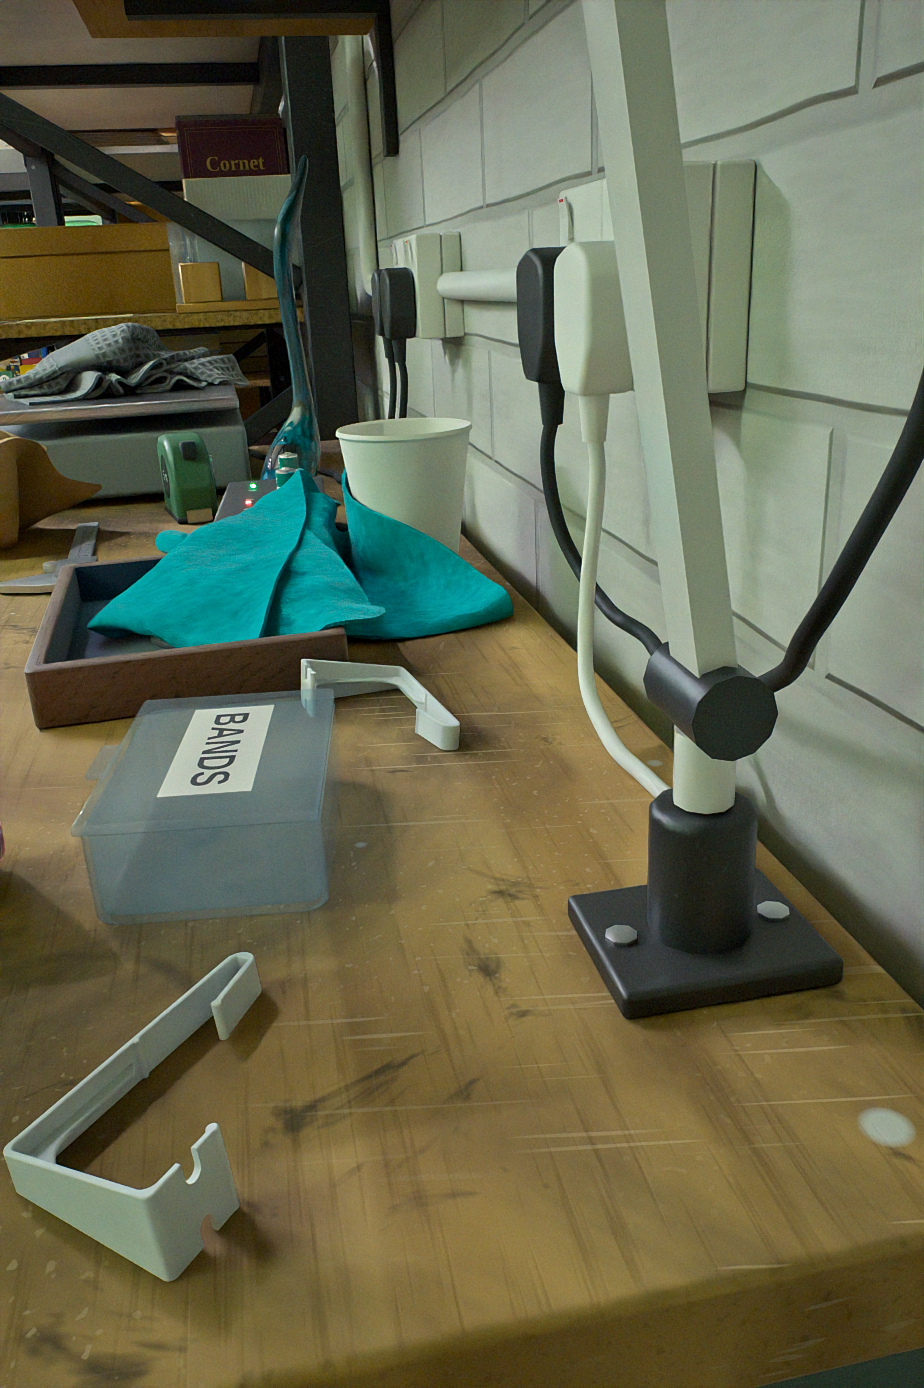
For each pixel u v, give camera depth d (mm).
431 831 367
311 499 701
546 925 311
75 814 392
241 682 484
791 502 368
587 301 377
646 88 209
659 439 240
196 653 475
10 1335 196
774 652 393
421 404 1088
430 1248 209
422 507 635
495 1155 230
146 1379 187
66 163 2976
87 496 851
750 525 400
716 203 366
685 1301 198
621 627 438
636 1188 220
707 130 398
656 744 425
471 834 364
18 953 310
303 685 477
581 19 513
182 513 871
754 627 407
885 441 310
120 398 978
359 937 310
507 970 292
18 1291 204
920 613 303
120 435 939
